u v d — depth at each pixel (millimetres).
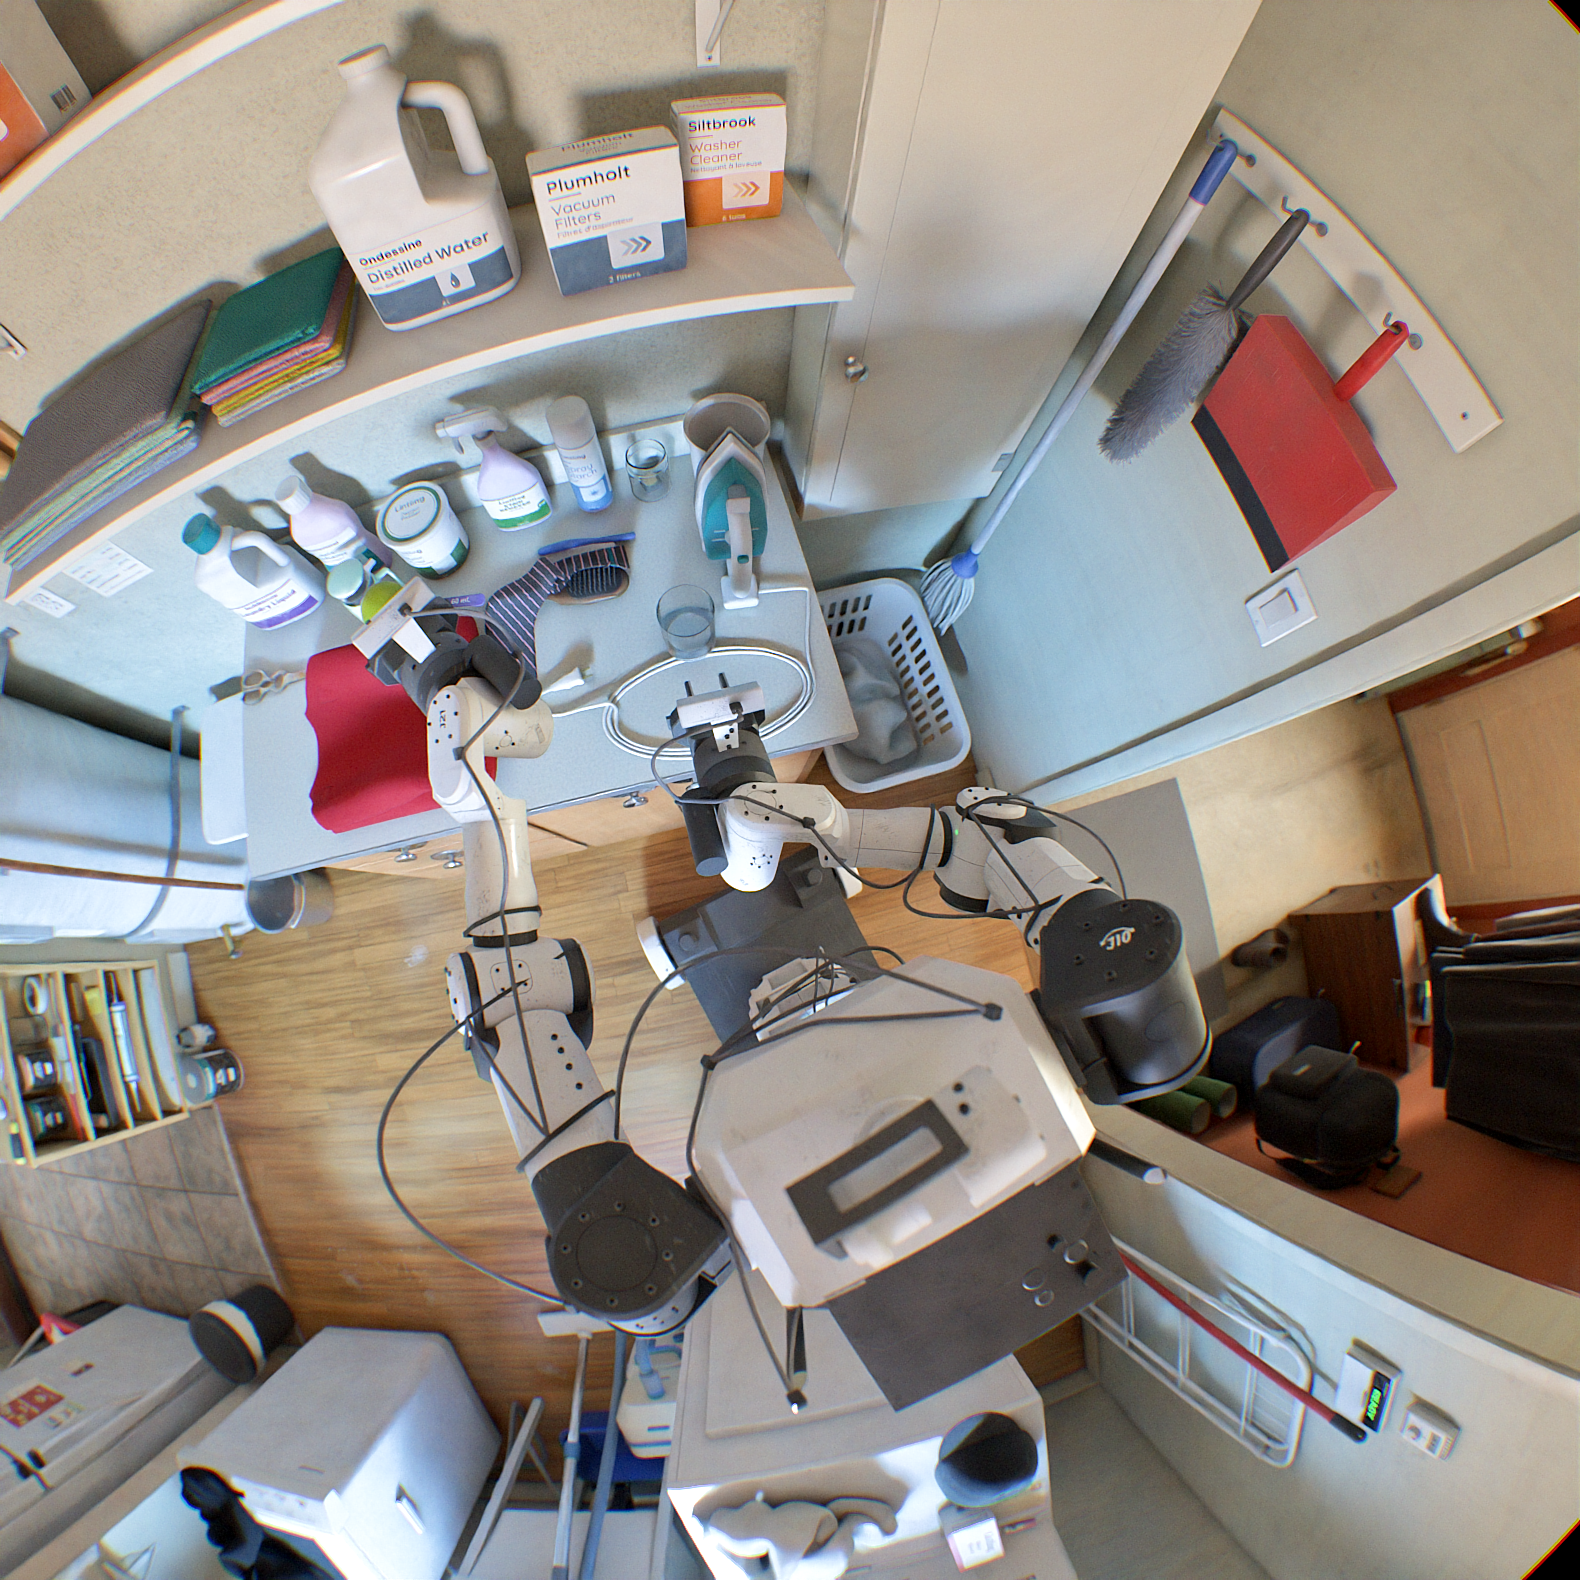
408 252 375
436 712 552
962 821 653
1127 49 267
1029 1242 332
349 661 891
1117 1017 385
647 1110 1647
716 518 839
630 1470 1279
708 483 815
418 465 878
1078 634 1174
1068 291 618
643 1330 361
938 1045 381
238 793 1179
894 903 1775
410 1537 696
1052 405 1007
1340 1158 944
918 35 288
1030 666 1403
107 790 1003
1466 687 1513
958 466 1017
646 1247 342
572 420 787
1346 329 391
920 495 1098
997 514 1214
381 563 951
